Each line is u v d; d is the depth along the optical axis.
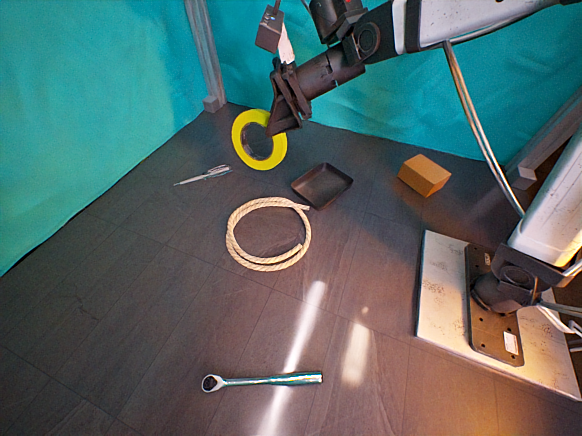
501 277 0.329
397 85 0.595
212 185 0.579
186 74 0.680
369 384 0.342
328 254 0.469
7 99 0.372
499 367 0.348
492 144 0.614
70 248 0.468
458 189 0.584
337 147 0.679
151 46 0.560
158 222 0.510
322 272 0.446
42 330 0.378
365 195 0.567
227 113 0.779
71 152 0.473
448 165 0.639
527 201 0.564
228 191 0.568
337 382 0.343
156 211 0.528
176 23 0.602
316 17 0.356
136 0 0.499
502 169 0.632
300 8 0.552
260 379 0.333
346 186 0.581
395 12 0.271
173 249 0.471
